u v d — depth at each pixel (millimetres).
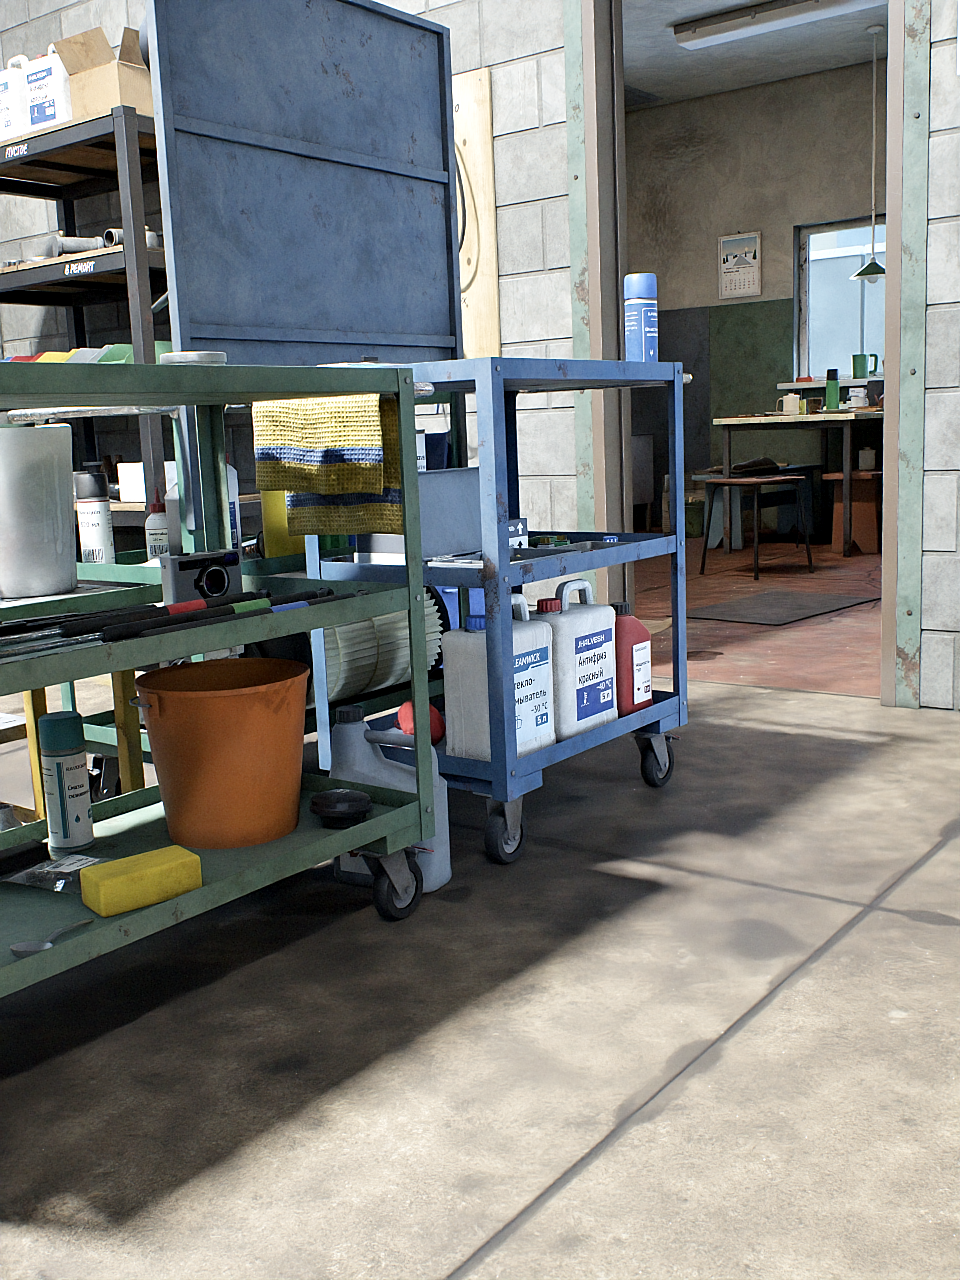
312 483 2092
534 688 2247
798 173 8049
